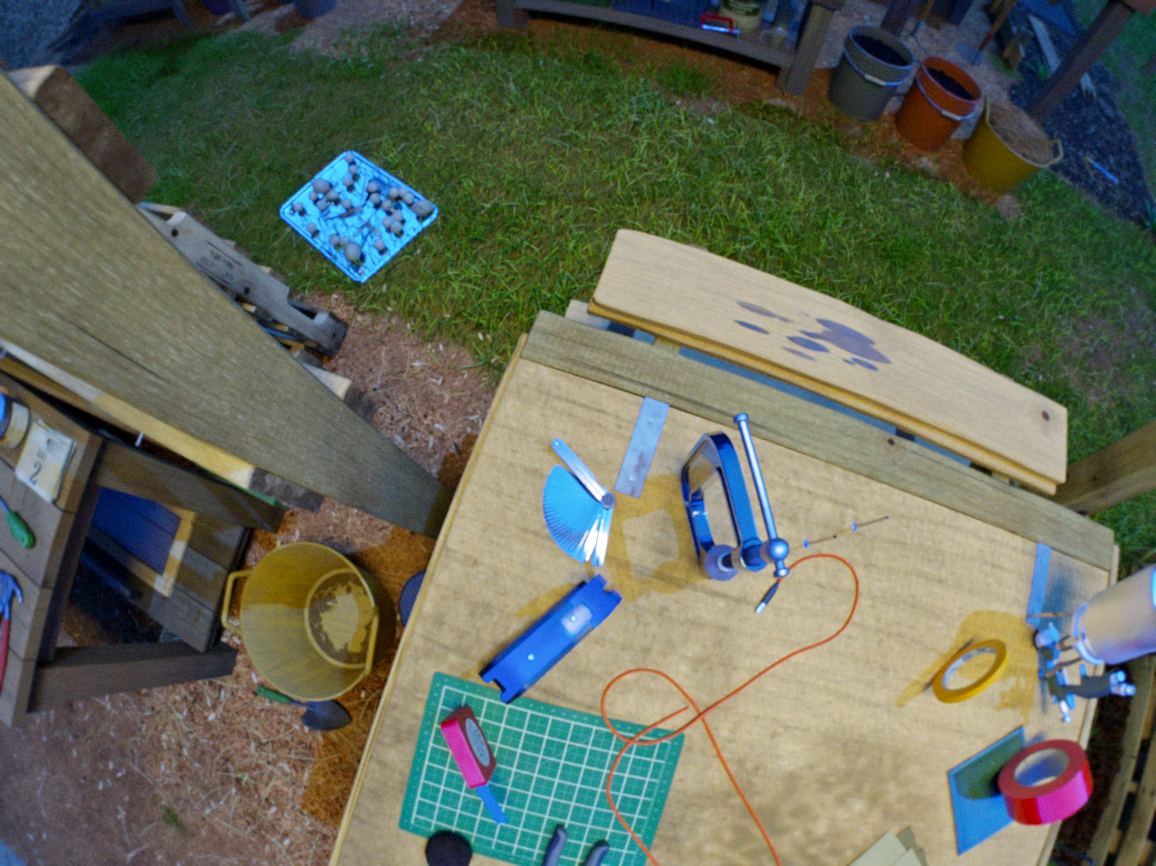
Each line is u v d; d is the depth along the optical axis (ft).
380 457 2.016
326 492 1.682
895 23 5.636
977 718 1.861
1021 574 2.027
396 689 1.950
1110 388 5.477
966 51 6.213
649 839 1.778
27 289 0.511
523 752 1.881
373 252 5.901
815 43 5.674
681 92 6.558
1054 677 1.762
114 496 4.512
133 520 4.426
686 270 2.541
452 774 1.853
